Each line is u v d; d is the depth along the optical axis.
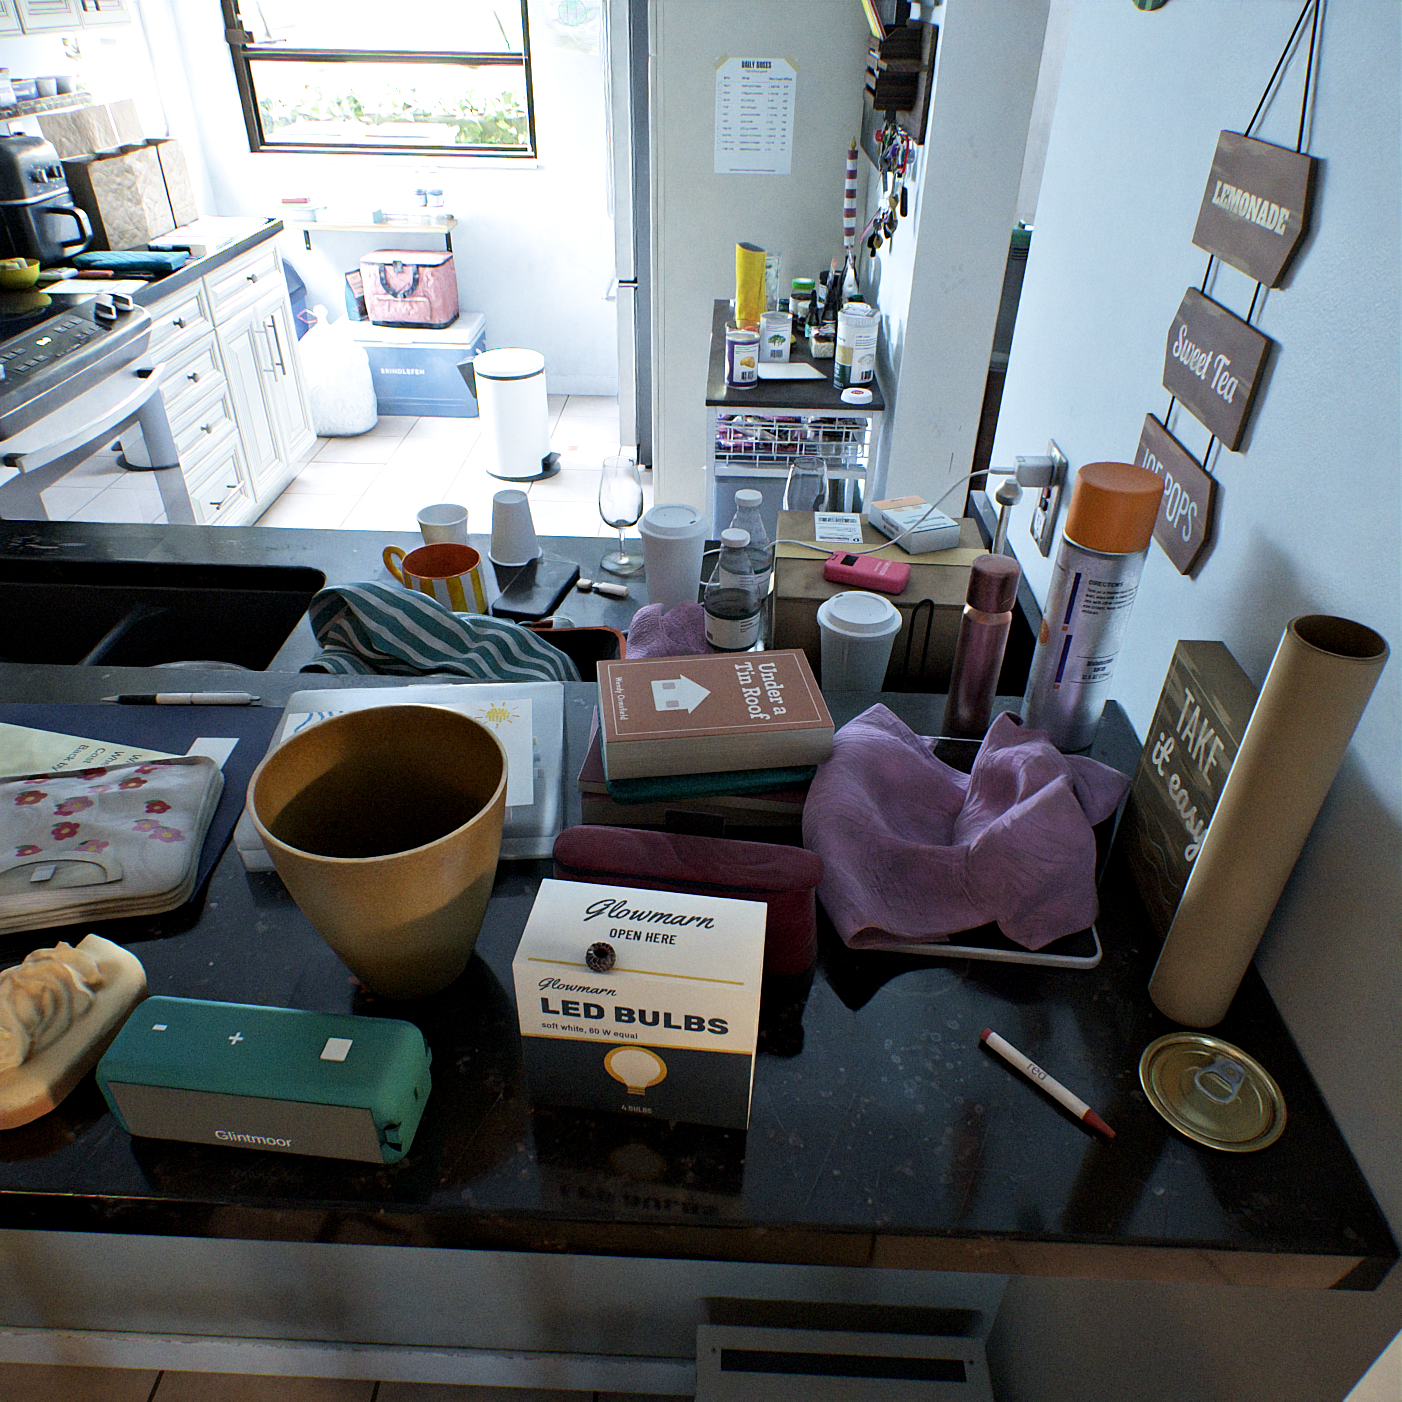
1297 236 0.687
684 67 2.835
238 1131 0.579
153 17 4.046
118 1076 0.564
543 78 4.199
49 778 0.832
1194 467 0.827
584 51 4.140
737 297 2.696
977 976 0.706
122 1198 0.572
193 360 3.102
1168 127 0.914
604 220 4.488
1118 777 0.800
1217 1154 0.601
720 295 3.164
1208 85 0.839
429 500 3.908
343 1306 1.373
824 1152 0.599
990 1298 1.299
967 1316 1.326
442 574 1.443
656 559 1.349
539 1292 1.333
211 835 0.804
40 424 2.355
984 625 0.871
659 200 3.023
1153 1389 0.860
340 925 0.604
